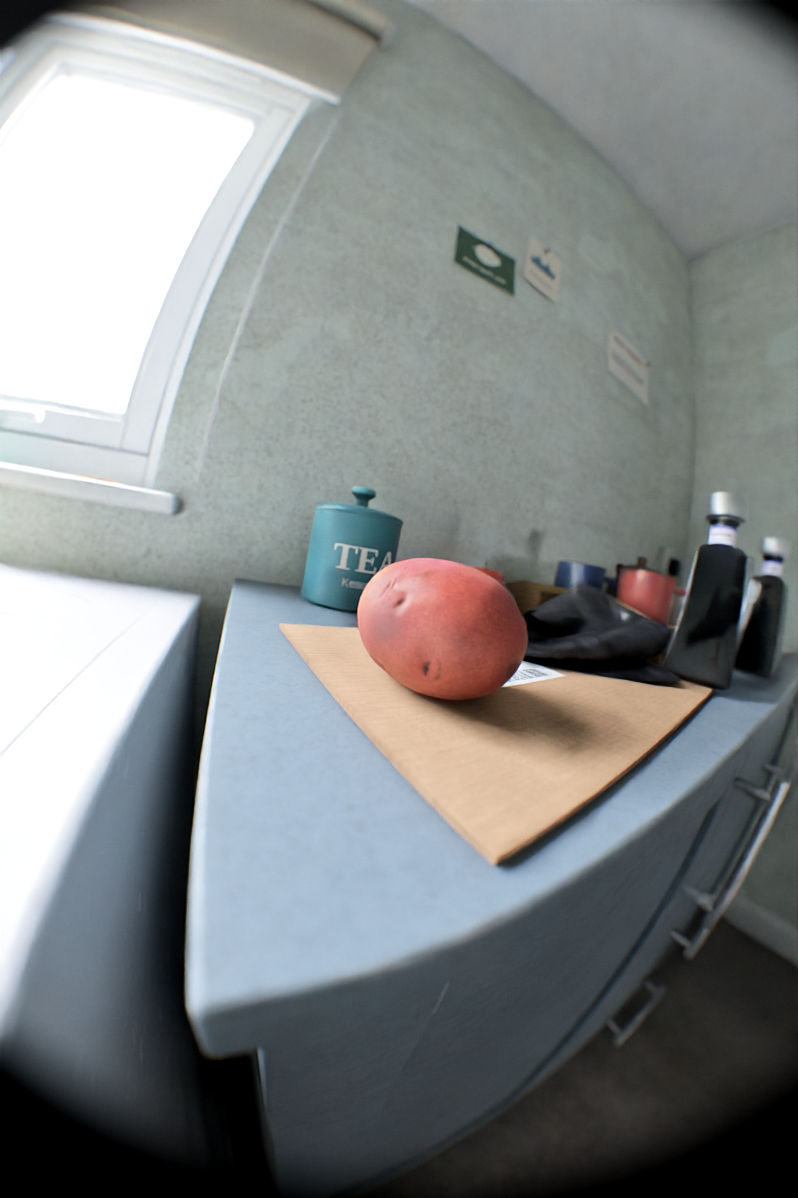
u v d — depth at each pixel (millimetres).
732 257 841
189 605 307
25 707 92
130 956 73
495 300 571
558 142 621
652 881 173
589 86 508
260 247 379
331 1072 52
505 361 594
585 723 152
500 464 610
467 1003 89
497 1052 128
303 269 412
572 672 244
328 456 469
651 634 262
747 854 185
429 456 542
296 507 457
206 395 384
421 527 549
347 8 288
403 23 374
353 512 343
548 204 617
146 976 82
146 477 482
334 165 397
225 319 378
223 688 130
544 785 98
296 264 406
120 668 151
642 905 180
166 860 163
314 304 429
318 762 99
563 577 519
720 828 249
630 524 835
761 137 445
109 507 345
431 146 466
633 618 298
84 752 87
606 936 154
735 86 356
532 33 404
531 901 57
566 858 70
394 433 511
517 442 624
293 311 417
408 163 452
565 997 156
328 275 430
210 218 454
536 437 646
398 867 64
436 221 495
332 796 84
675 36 306
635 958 216
